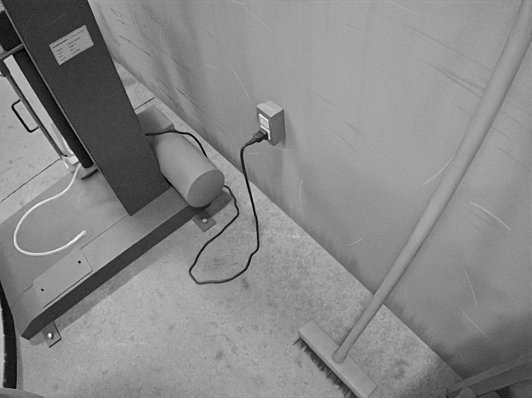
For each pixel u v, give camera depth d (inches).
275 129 37.21
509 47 11.86
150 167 48.59
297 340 41.15
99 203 53.84
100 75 35.49
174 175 47.19
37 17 27.30
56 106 46.46
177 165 47.02
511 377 24.00
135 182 48.43
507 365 24.84
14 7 25.30
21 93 47.84
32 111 50.85
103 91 36.93
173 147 48.46
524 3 10.51
